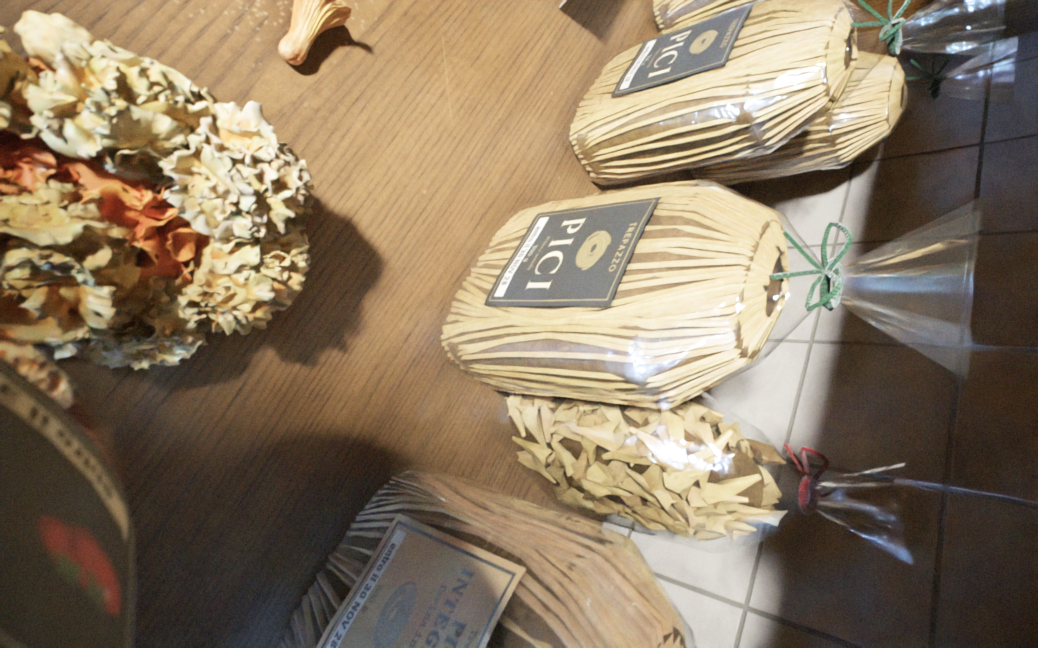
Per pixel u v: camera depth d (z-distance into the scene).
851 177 0.505
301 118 0.245
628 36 0.437
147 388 0.206
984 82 0.487
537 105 0.360
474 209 0.323
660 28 0.464
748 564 0.358
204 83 0.217
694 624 0.354
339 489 0.265
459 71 0.311
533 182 0.360
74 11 0.189
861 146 0.431
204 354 0.220
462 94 0.313
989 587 0.289
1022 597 0.280
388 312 0.282
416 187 0.292
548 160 0.370
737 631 0.339
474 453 0.329
